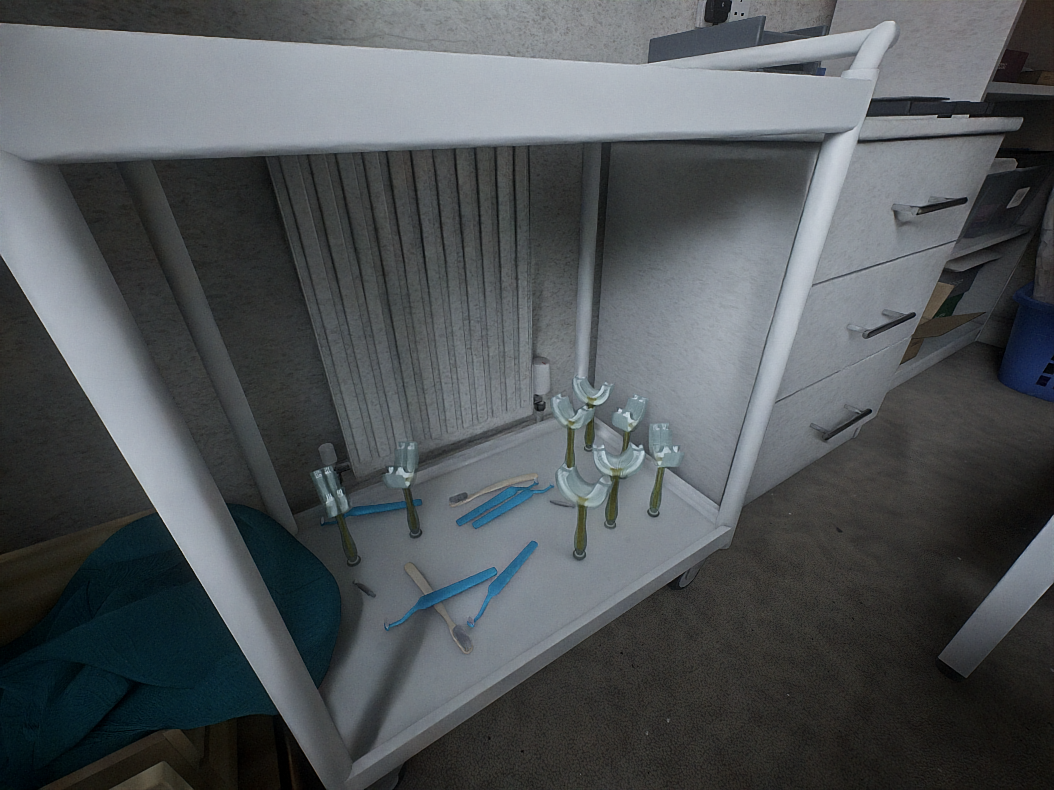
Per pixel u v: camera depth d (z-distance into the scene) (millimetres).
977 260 1387
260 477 664
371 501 803
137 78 171
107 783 406
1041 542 524
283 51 190
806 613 742
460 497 789
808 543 864
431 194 664
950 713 614
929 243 822
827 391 865
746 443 633
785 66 678
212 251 607
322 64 198
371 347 715
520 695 641
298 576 600
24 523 624
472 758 578
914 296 896
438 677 545
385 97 216
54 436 601
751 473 657
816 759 572
